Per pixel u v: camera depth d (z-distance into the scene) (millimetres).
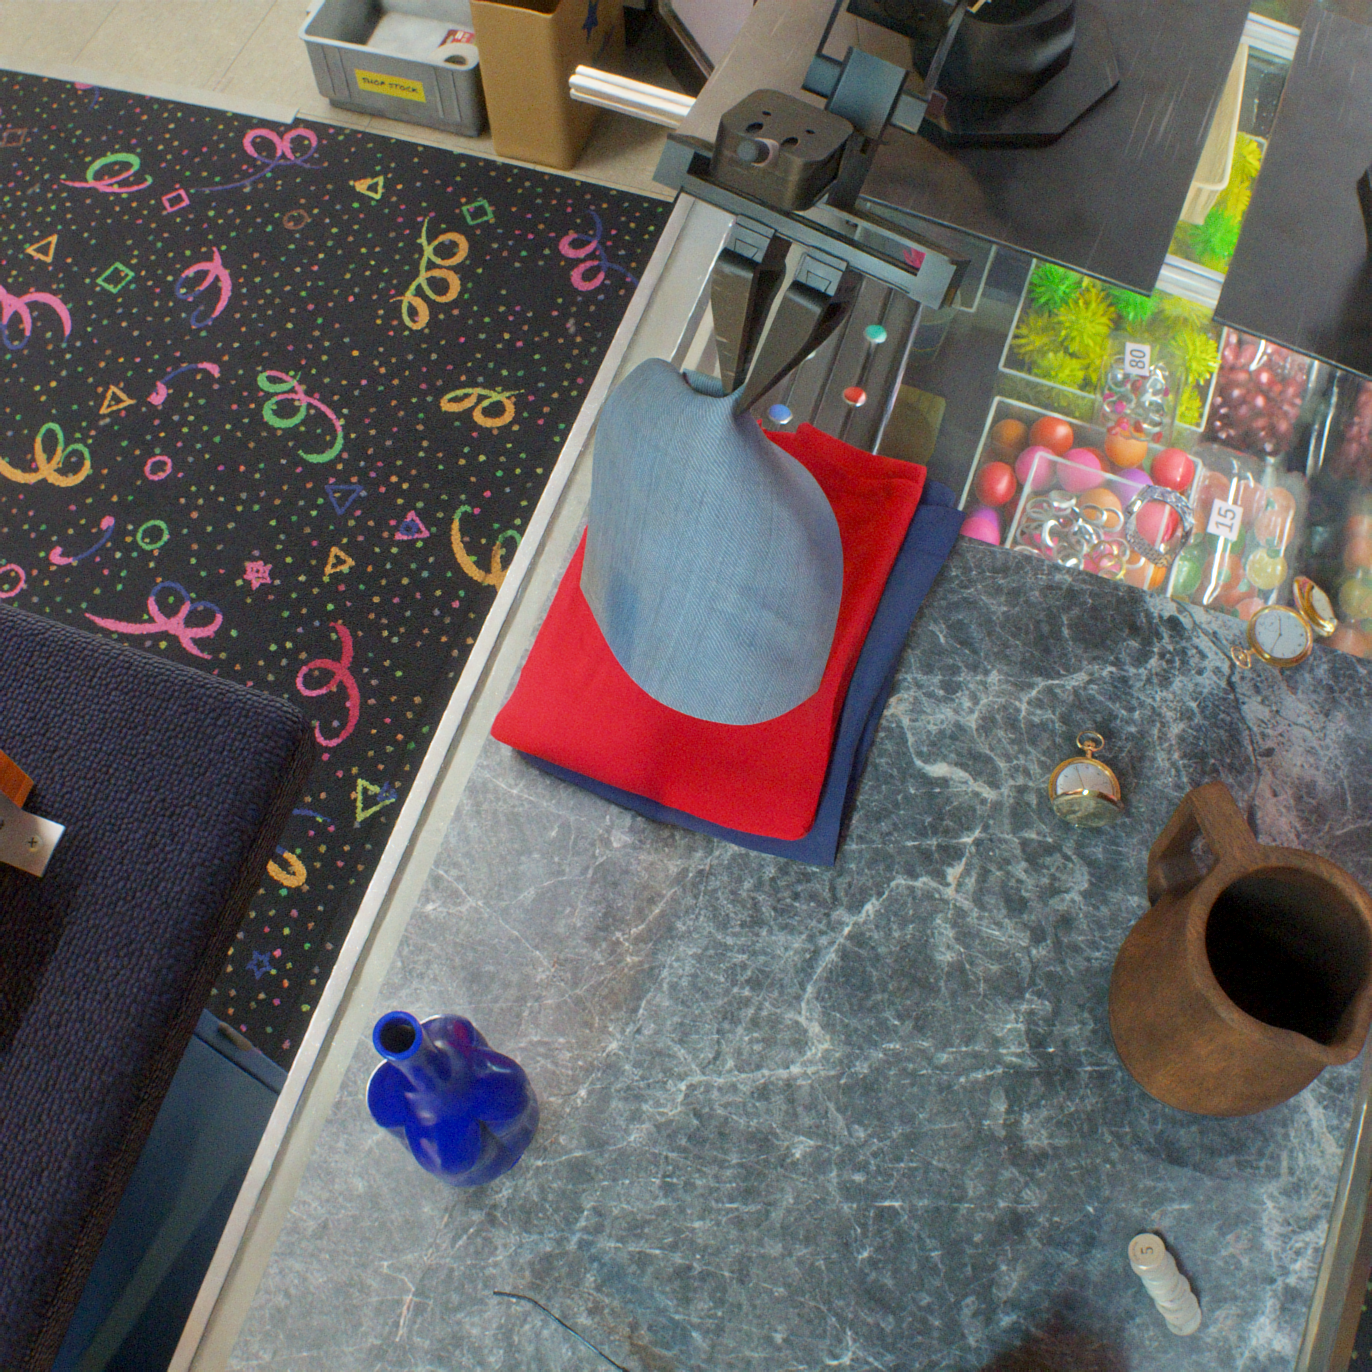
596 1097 906
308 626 2127
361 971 948
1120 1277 855
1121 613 1030
